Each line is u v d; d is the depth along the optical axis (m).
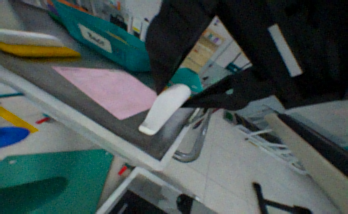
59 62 0.179
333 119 2.040
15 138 0.530
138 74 0.296
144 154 0.115
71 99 0.136
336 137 2.196
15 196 0.265
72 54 0.206
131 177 0.588
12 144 0.521
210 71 2.423
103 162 0.636
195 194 0.754
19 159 0.492
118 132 0.131
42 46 0.176
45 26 0.256
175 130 0.185
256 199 0.977
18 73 0.128
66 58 0.197
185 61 2.500
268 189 1.162
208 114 0.333
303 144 0.085
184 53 0.071
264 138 2.057
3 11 0.160
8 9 0.162
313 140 0.084
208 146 1.249
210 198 0.783
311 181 1.855
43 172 0.496
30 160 0.506
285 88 0.052
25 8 0.281
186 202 0.384
